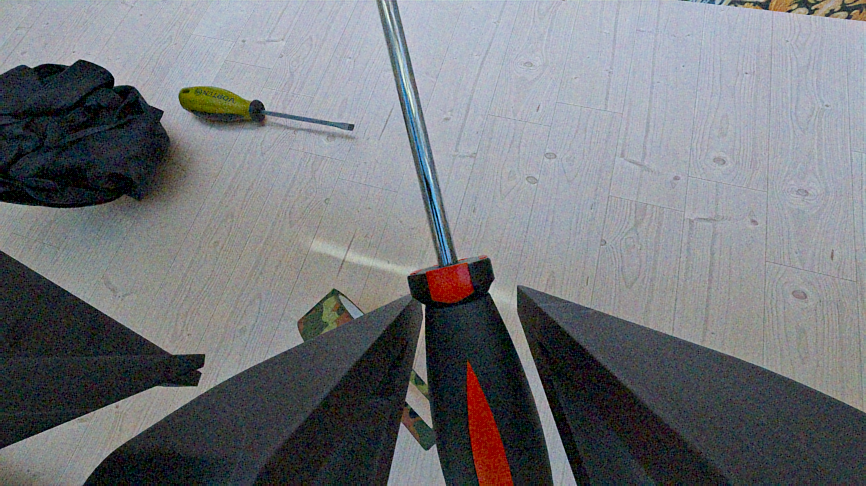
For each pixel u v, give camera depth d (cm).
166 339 33.4
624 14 40.2
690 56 37.7
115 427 31.4
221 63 43.8
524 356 30.0
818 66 35.9
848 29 36.9
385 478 7.2
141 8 48.3
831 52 36.2
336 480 6.7
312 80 41.6
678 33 38.7
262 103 38.7
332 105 40.2
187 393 31.7
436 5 43.4
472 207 34.7
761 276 30.2
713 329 29.3
